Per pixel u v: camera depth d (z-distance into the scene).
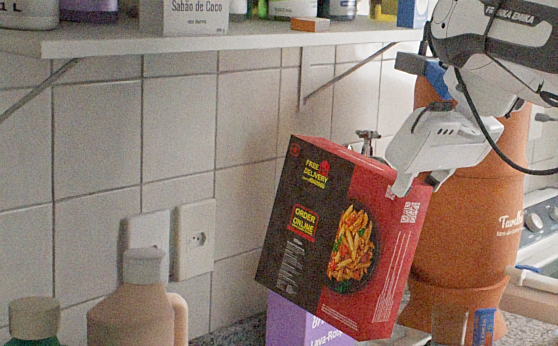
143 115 1.477
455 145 1.275
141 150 1.489
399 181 1.269
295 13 1.489
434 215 1.885
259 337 1.789
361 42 1.502
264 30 1.357
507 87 1.136
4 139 1.280
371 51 1.960
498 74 1.113
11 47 1.034
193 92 1.557
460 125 1.245
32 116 1.310
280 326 1.593
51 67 1.323
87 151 1.399
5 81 1.265
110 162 1.439
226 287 1.717
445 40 1.085
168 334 1.376
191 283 1.638
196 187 1.604
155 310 1.353
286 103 1.761
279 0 1.468
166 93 1.508
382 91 2.022
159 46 1.153
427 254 1.910
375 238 1.311
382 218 1.304
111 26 1.210
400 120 2.103
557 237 2.561
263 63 1.687
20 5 1.070
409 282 1.986
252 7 1.494
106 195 1.445
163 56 1.488
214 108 1.604
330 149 1.377
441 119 1.210
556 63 0.951
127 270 1.349
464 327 1.955
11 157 1.295
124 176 1.467
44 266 1.374
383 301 1.337
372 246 1.313
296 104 1.786
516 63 1.008
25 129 1.305
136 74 1.449
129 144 1.464
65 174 1.374
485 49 1.034
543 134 2.774
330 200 1.358
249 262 1.758
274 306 1.590
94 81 1.389
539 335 2.049
